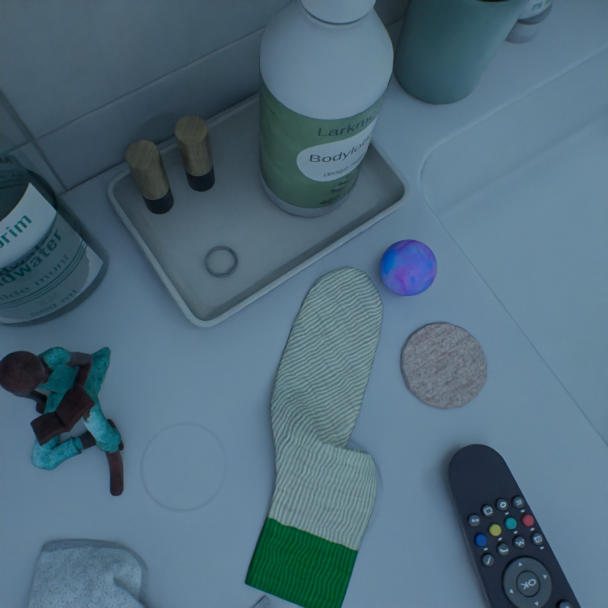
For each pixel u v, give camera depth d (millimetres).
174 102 379
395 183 388
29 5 260
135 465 345
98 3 280
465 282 388
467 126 422
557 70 438
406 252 353
